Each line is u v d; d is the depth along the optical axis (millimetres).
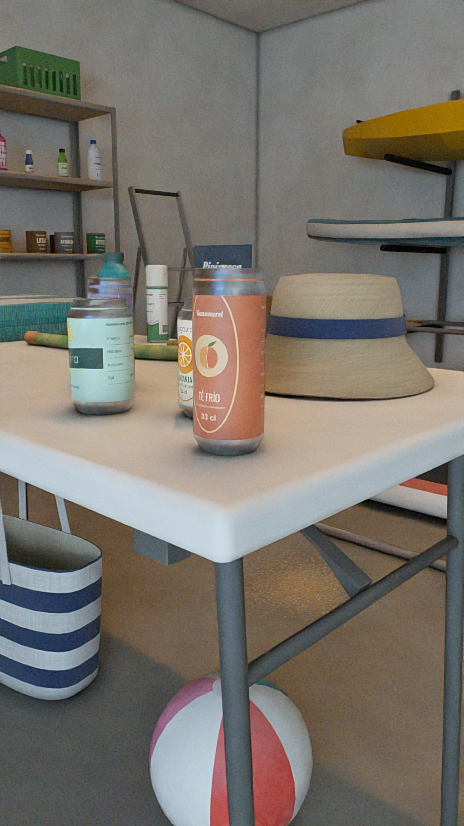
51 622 1309
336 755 1224
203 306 502
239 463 507
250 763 595
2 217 3883
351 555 2087
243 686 578
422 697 1392
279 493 449
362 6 4534
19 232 3976
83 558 1441
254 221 5470
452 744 949
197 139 4883
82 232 4244
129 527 2306
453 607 912
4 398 753
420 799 1119
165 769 961
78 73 3679
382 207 4687
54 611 1303
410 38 4341
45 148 4012
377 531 2277
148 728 1296
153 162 4623
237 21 4910
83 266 4294
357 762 1206
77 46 4057
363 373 755
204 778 923
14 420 645
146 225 4666
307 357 771
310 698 1390
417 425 630
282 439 578
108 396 662
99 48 4170
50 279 4180
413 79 4375
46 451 547
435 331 3800
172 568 1993
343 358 763
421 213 4495
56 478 533
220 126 5030
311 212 5104
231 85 5046
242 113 5178
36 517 2393
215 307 496
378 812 1092
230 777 594
